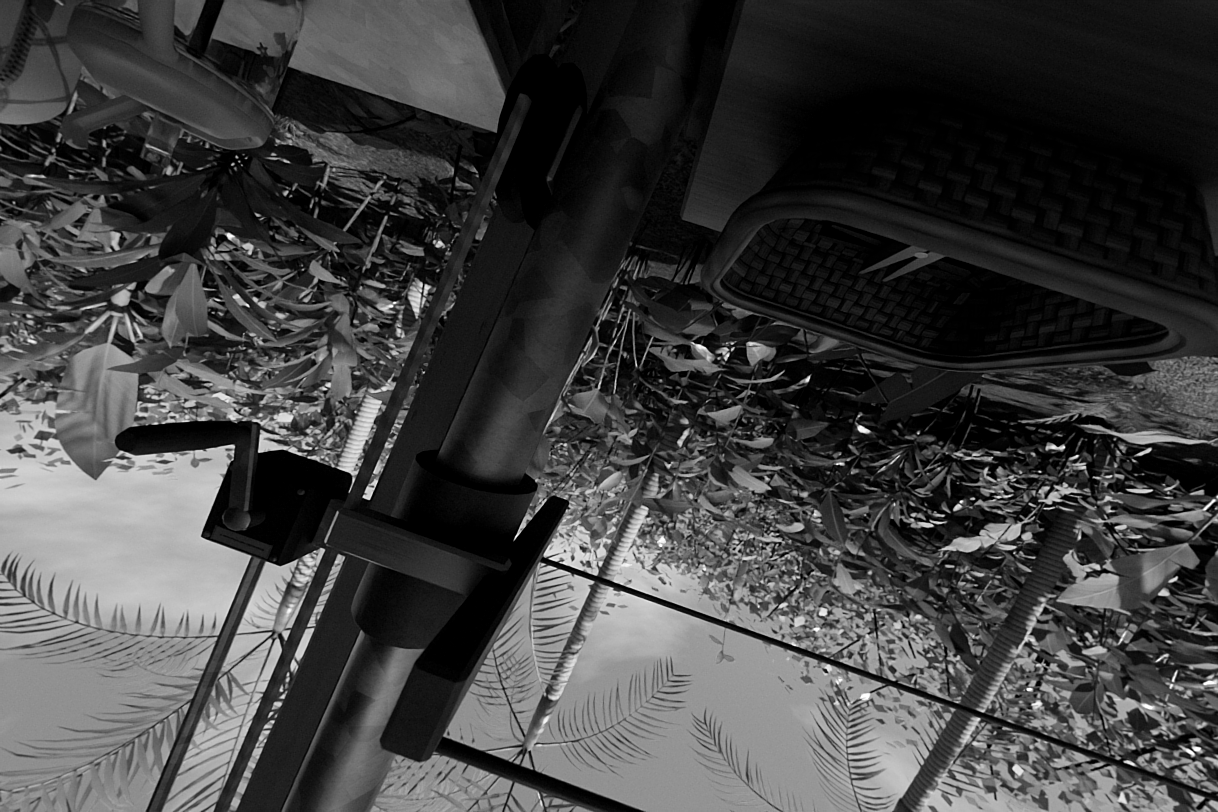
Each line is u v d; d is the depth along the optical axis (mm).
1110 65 110
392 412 165
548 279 176
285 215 2076
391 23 244
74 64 250
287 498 378
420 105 324
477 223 162
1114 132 126
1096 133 129
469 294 366
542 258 178
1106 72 112
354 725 191
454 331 368
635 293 2785
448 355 369
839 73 137
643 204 189
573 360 195
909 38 119
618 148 172
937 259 183
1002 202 123
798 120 162
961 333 226
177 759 424
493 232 362
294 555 391
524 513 200
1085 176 127
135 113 236
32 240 3544
